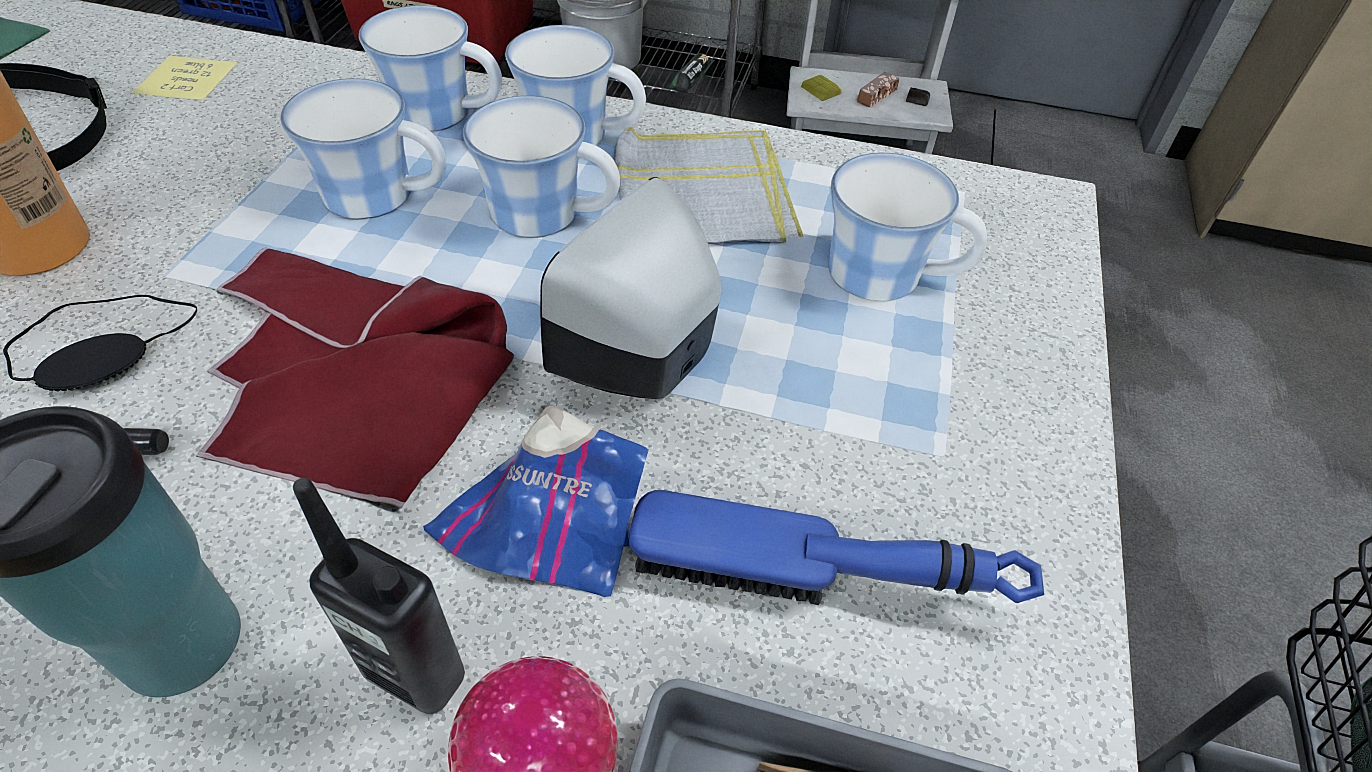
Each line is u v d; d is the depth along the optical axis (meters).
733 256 0.757
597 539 0.552
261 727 0.484
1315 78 1.875
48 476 0.386
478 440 0.619
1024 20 2.463
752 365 0.673
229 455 0.601
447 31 0.860
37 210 0.684
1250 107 2.109
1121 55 2.463
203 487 0.585
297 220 0.768
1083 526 0.589
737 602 0.544
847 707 0.503
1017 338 0.705
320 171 0.733
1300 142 1.980
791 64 2.570
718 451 0.620
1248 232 2.225
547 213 0.745
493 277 0.729
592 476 0.549
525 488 0.547
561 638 0.524
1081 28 2.439
